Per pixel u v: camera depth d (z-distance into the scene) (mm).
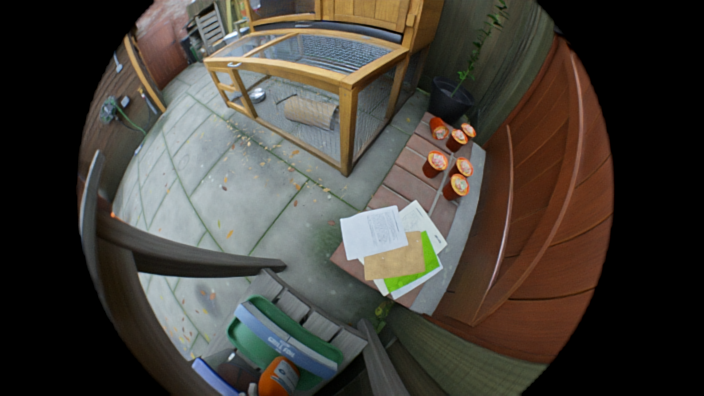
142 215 674
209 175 819
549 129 205
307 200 768
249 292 393
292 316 374
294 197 776
